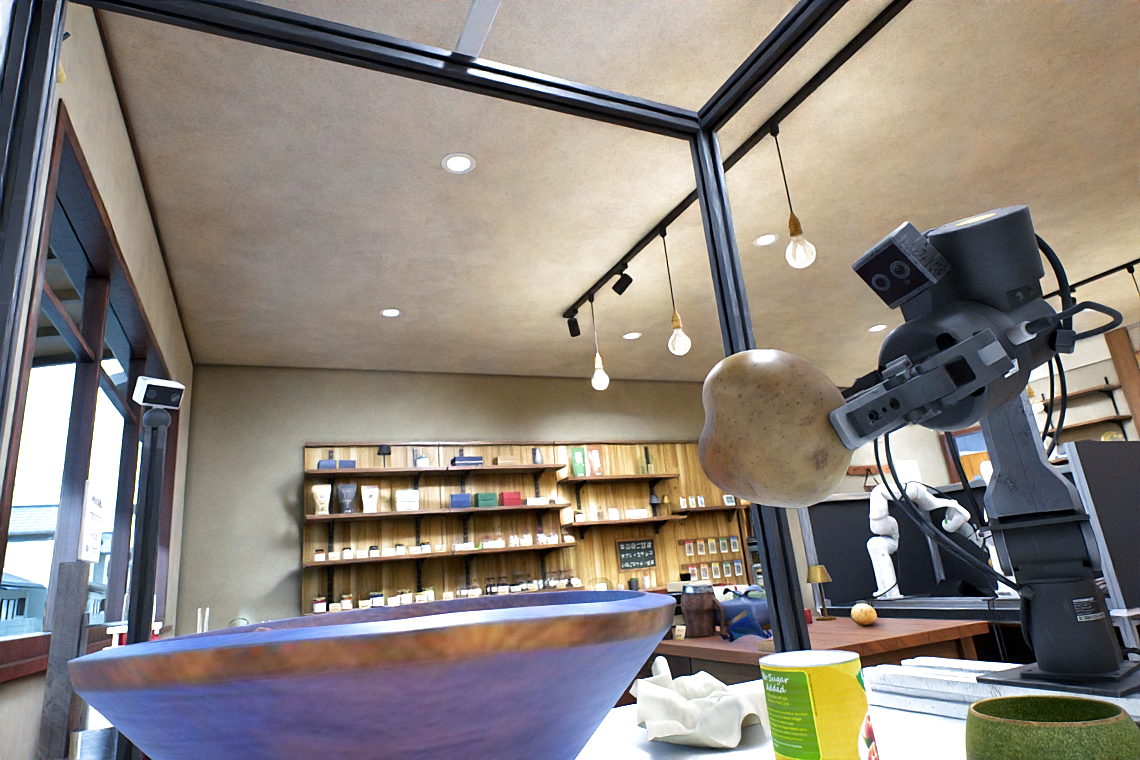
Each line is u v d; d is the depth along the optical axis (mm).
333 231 2831
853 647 1838
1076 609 628
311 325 3787
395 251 3048
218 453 4110
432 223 2842
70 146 1522
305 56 1903
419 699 327
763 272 3651
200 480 4028
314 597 4064
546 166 2521
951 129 2530
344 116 2157
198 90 1991
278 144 2259
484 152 2404
